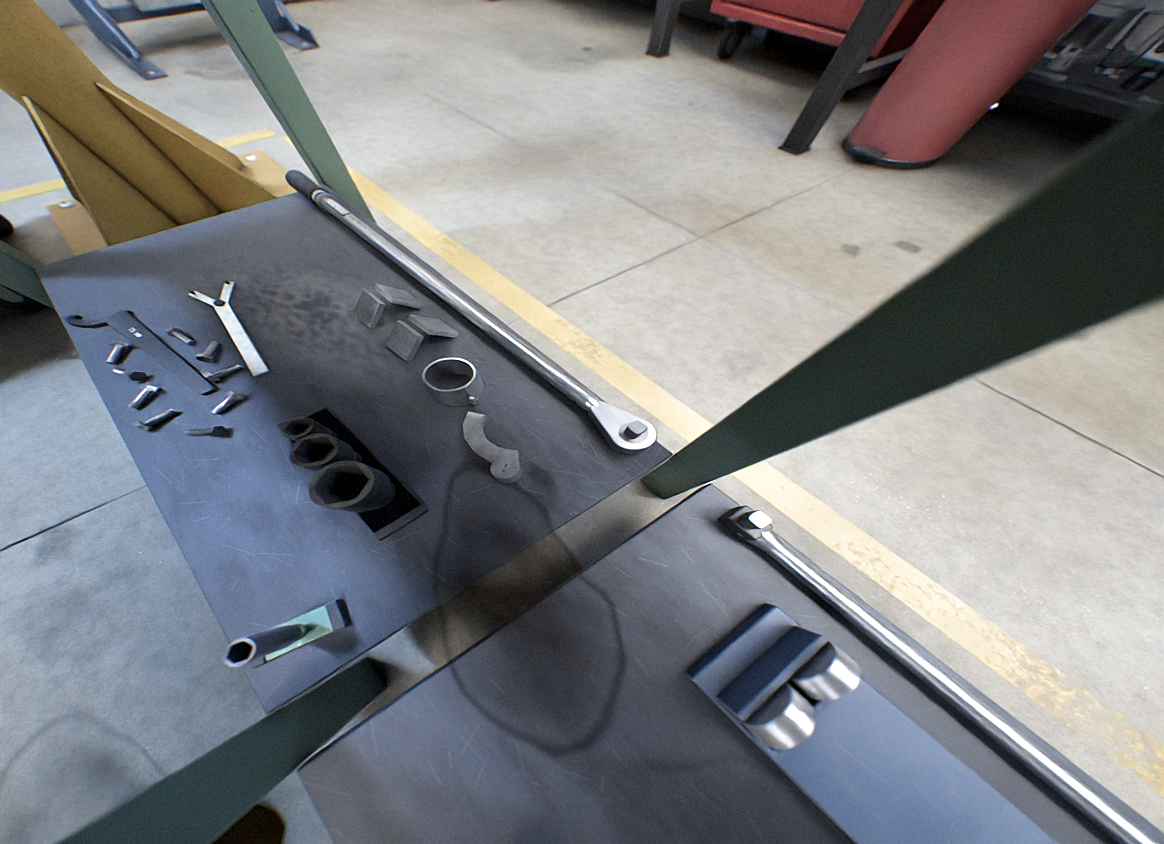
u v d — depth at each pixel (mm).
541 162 1126
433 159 1131
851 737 303
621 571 382
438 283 546
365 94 1348
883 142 1076
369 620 359
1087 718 474
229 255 621
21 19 589
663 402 704
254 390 489
